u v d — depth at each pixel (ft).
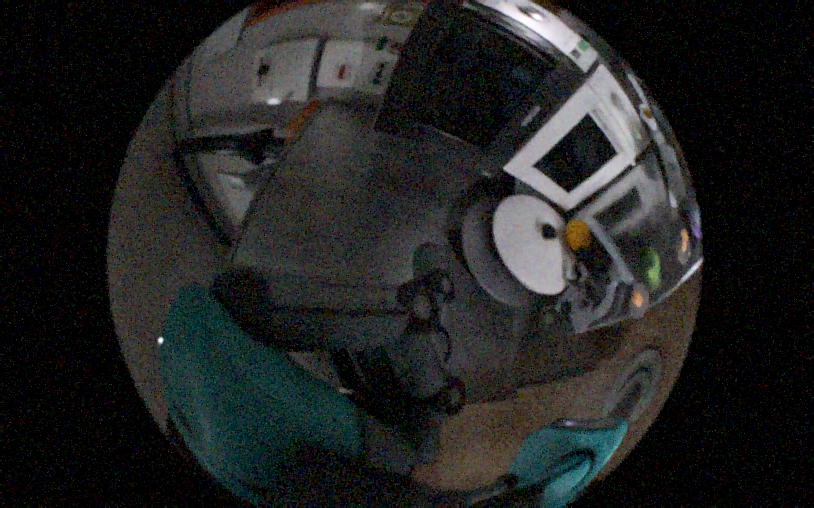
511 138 1.118
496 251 1.636
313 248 1.549
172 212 3.275
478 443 4.409
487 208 1.800
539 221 1.524
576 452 0.399
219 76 1.083
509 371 1.663
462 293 1.776
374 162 1.963
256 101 2.096
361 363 0.219
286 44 1.064
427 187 2.034
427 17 0.451
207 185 4.221
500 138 1.146
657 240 0.528
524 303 1.566
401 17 0.767
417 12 0.682
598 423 0.472
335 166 1.831
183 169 2.630
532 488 0.268
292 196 1.624
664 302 0.949
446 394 0.176
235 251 1.342
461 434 5.343
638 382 0.819
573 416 2.227
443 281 0.340
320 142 1.880
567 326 1.398
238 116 2.286
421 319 0.187
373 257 1.661
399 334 0.173
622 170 0.895
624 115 0.393
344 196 1.757
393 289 0.185
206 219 4.893
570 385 2.835
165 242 3.148
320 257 1.544
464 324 1.692
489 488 0.654
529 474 0.601
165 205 2.725
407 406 0.190
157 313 2.531
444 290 0.334
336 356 0.258
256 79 1.494
